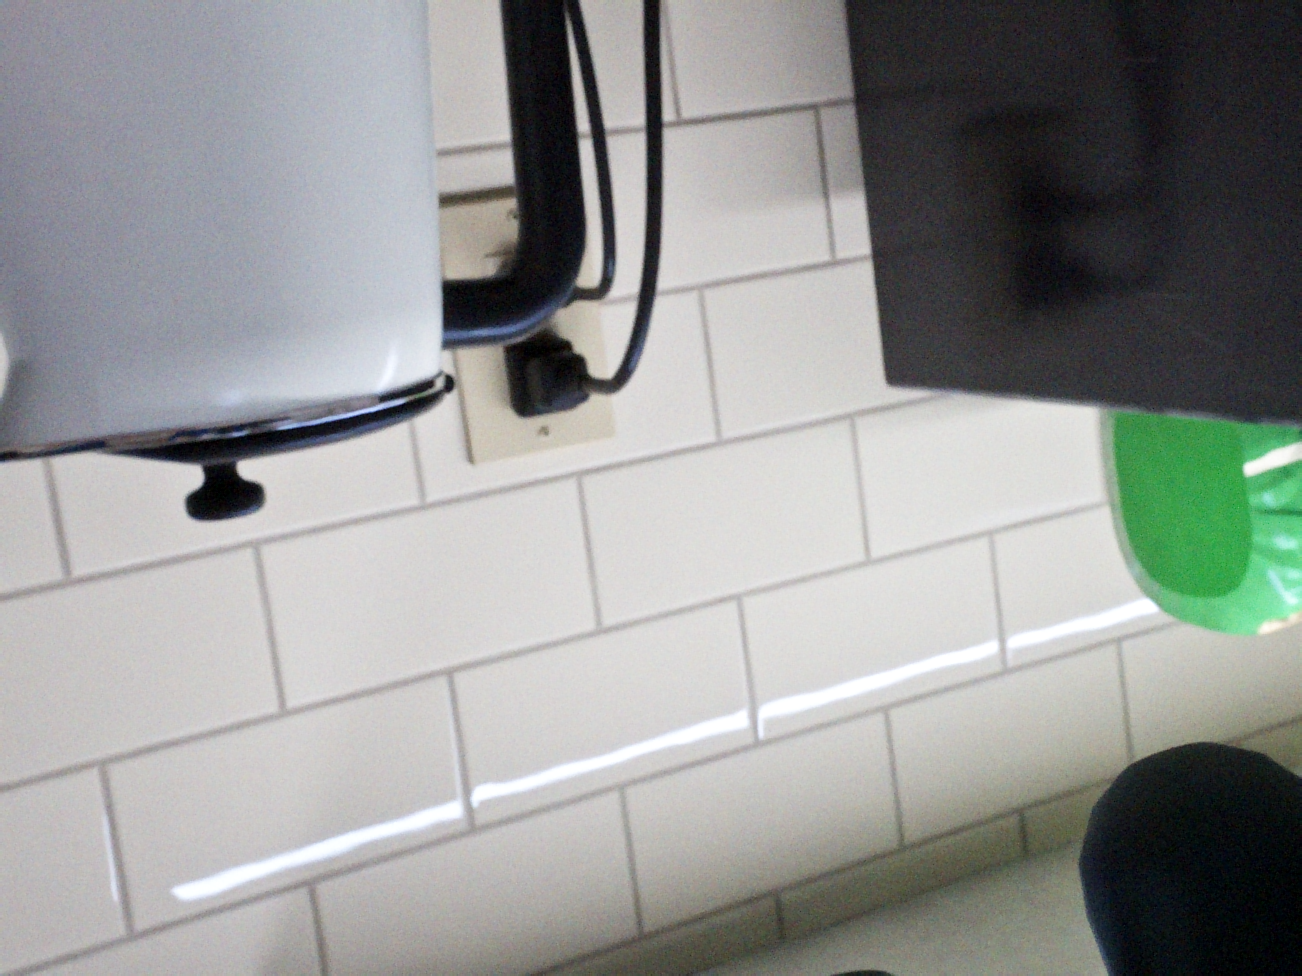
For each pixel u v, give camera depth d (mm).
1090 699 998
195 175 493
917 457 934
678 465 872
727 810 901
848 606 923
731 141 870
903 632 939
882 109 798
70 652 754
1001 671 970
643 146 850
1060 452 975
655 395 864
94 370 511
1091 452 984
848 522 919
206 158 493
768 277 886
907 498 933
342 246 515
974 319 768
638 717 875
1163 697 1021
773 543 900
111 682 763
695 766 891
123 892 773
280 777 798
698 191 865
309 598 797
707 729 892
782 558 903
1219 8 619
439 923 838
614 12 837
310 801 805
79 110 489
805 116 887
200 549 774
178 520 769
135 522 761
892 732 942
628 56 842
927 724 951
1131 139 666
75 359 512
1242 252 629
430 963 838
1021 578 970
